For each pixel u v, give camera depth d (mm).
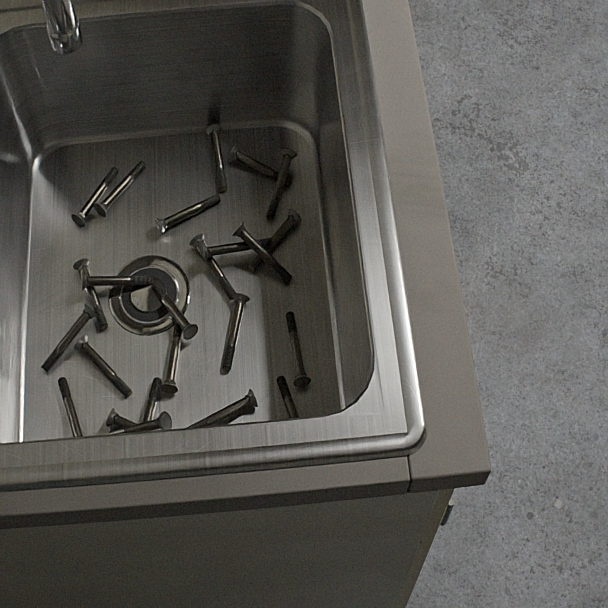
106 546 890
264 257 1075
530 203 2003
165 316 1068
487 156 2055
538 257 1947
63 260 1099
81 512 802
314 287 1083
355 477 812
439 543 1695
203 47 1078
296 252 1103
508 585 1661
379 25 1027
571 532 1701
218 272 1079
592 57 2177
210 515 840
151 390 1018
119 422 1000
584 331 1875
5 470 809
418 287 890
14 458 814
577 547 1689
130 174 1137
